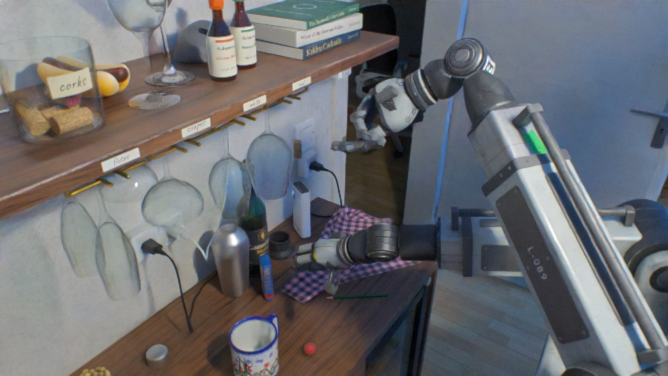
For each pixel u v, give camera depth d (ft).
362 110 2.655
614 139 6.503
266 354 3.072
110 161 1.895
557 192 1.990
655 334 1.703
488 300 8.013
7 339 2.872
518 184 2.027
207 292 3.938
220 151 3.877
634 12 5.805
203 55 2.888
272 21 3.042
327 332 3.594
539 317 7.702
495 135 2.146
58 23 2.576
